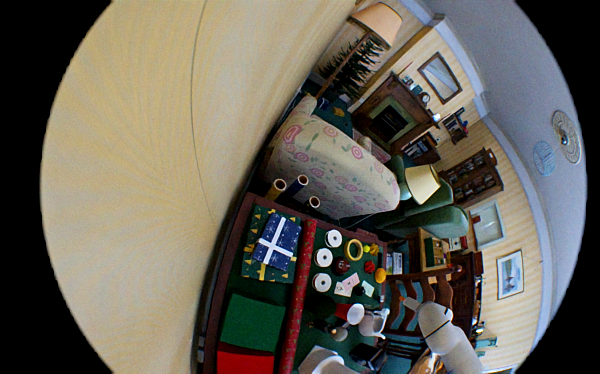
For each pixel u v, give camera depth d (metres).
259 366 0.217
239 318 0.266
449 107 2.064
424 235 1.021
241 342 0.233
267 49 0.107
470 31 0.586
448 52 1.258
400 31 1.491
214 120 0.099
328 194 0.879
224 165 0.203
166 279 0.082
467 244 1.895
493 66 0.699
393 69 1.902
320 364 0.293
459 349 0.104
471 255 1.479
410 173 0.984
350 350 0.418
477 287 1.293
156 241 0.064
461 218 0.888
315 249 0.567
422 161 3.331
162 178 0.059
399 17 0.580
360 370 0.371
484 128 2.029
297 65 0.374
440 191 0.972
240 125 0.187
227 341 0.217
